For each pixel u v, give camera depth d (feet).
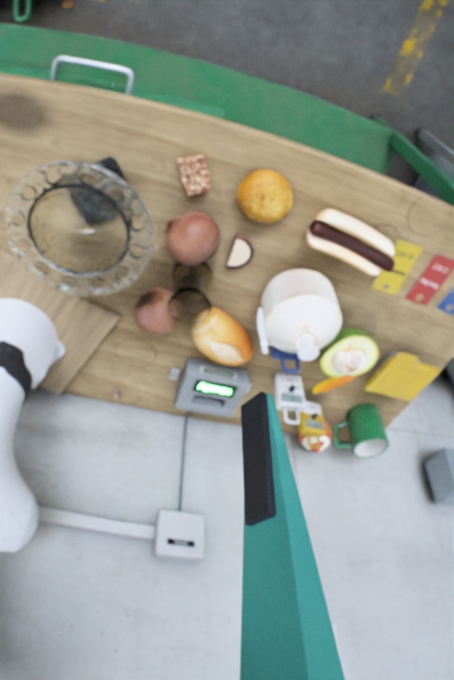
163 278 2.152
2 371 1.918
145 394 2.824
